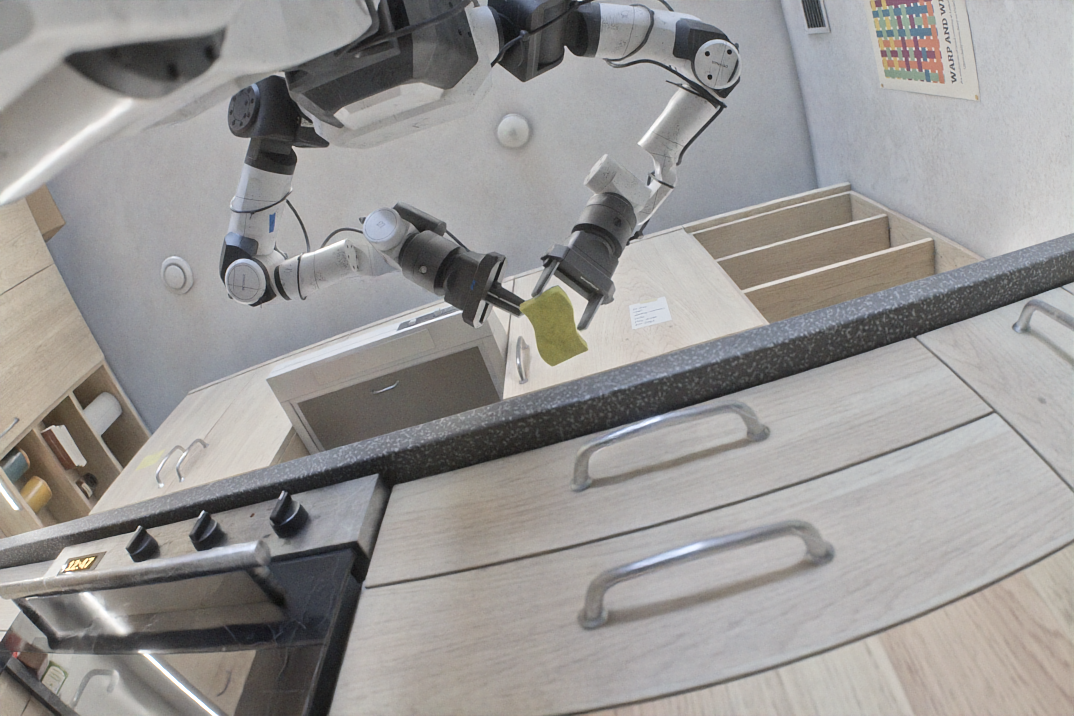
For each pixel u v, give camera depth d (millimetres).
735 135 1840
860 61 1293
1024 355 413
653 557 340
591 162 1895
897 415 422
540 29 710
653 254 1614
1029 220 857
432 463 569
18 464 1423
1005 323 459
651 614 353
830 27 1367
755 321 1119
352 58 518
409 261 874
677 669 312
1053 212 777
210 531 537
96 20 107
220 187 1891
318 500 556
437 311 1280
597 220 854
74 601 520
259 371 1911
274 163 828
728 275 1534
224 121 1771
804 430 450
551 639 361
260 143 809
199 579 495
